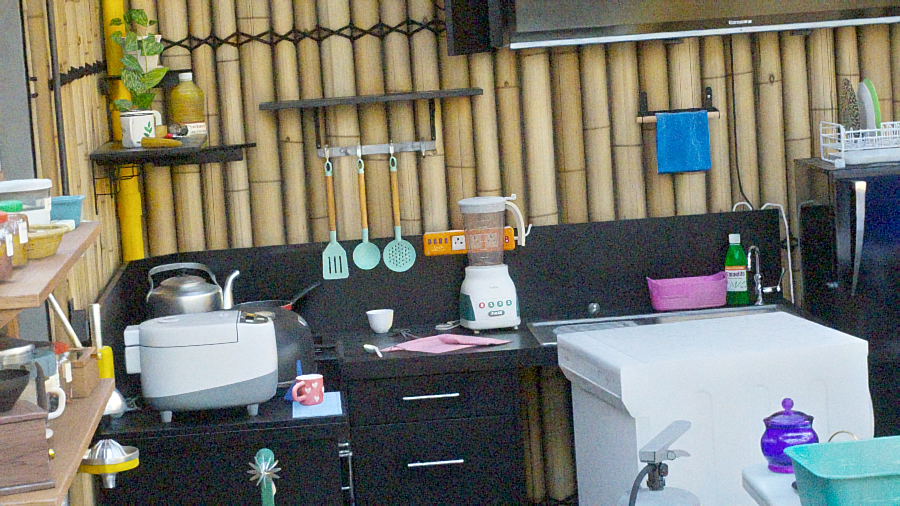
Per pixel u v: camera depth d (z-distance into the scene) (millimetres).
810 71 7384
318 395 5991
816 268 7068
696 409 5692
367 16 7257
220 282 7280
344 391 6719
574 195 7359
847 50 7367
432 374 6745
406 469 6769
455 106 7304
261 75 7255
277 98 7296
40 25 5440
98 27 7046
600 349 5928
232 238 7321
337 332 7291
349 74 7281
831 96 7383
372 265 7284
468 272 7116
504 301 7081
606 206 7372
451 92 7132
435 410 6755
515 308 7096
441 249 7284
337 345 6551
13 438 3163
